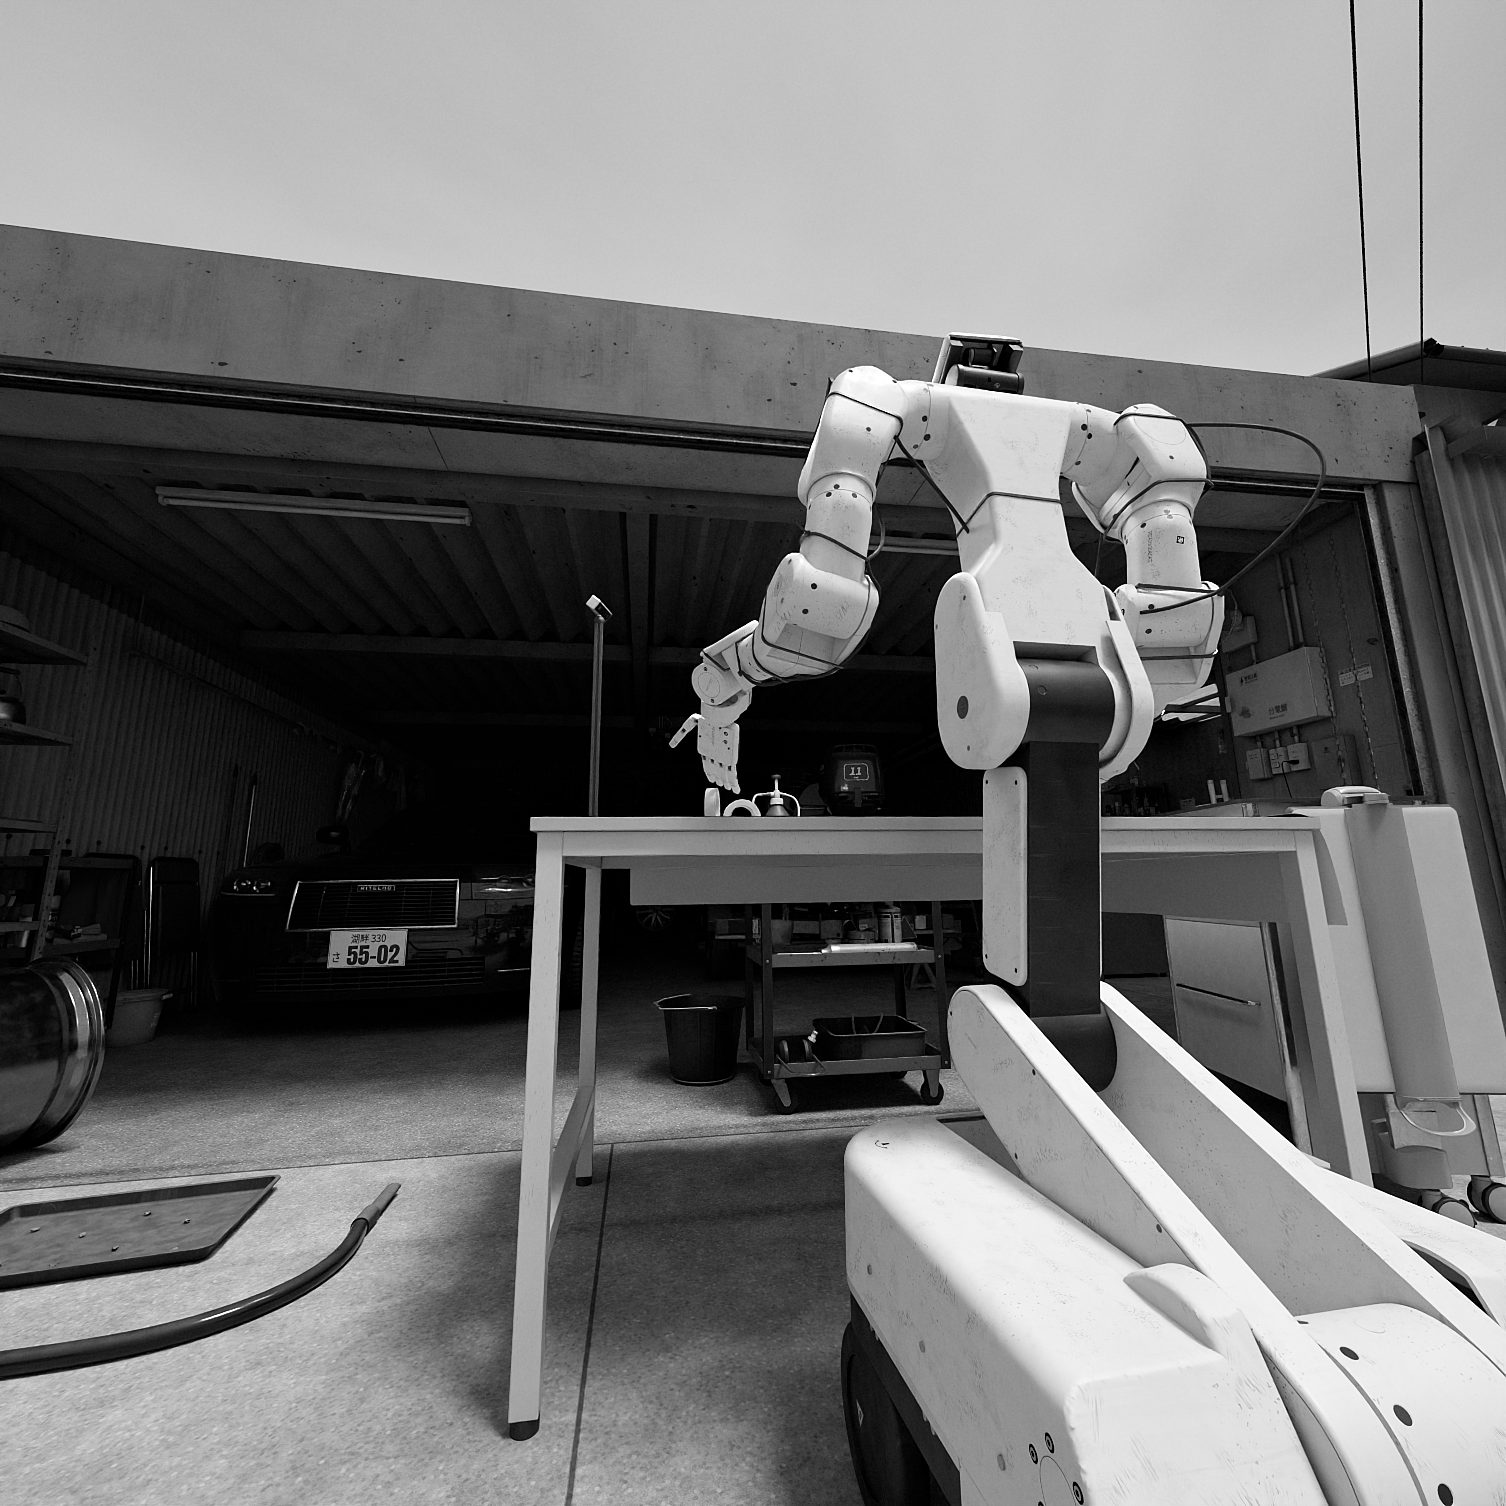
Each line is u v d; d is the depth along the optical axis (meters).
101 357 2.124
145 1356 1.089
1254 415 2.783
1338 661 3.123
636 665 5.021
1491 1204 1.452
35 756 3.192
